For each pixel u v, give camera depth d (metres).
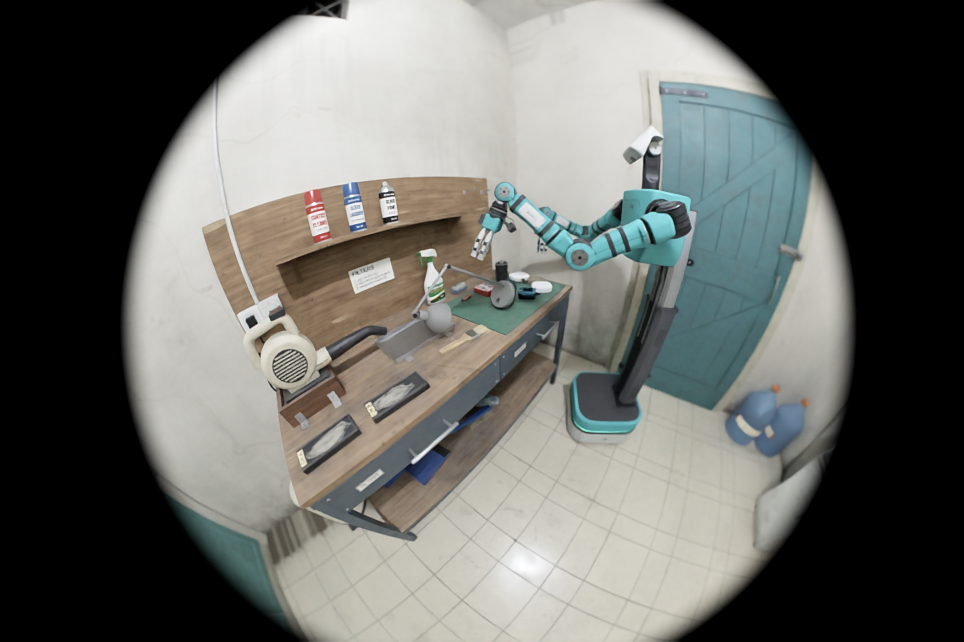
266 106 0.260
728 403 1.000
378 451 0.424
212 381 0.391
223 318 0.414
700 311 0.977
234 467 0.442
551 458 1.105
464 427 1.112
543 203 1.437
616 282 1.361
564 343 1.921
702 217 0.755
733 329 0.835
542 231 0.606
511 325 0.845
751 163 0.406
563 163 1.184
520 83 0.979
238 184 0.327
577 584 0.488
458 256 1.241
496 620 0.384
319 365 0.526
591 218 1.269
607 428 1.011
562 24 0.520
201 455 0.312
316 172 0.533
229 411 0.451
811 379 0.423
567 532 0.724
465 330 0.844
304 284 0.641
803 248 0.342
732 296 0.790
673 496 0.717
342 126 0.515
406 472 0.876
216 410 0.401
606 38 0.473
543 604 0.432
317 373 0.522
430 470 0.889
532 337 0.922
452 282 1.271
